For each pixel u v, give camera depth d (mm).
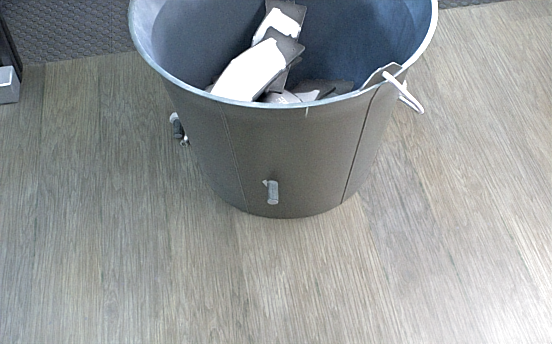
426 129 934
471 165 891
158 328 749
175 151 918
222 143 726
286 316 755
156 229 835
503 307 757
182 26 836
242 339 739
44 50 2404
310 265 797
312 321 751
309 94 849
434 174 882
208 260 805
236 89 786
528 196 856
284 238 823
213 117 689
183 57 850
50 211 857
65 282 790
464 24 1079
